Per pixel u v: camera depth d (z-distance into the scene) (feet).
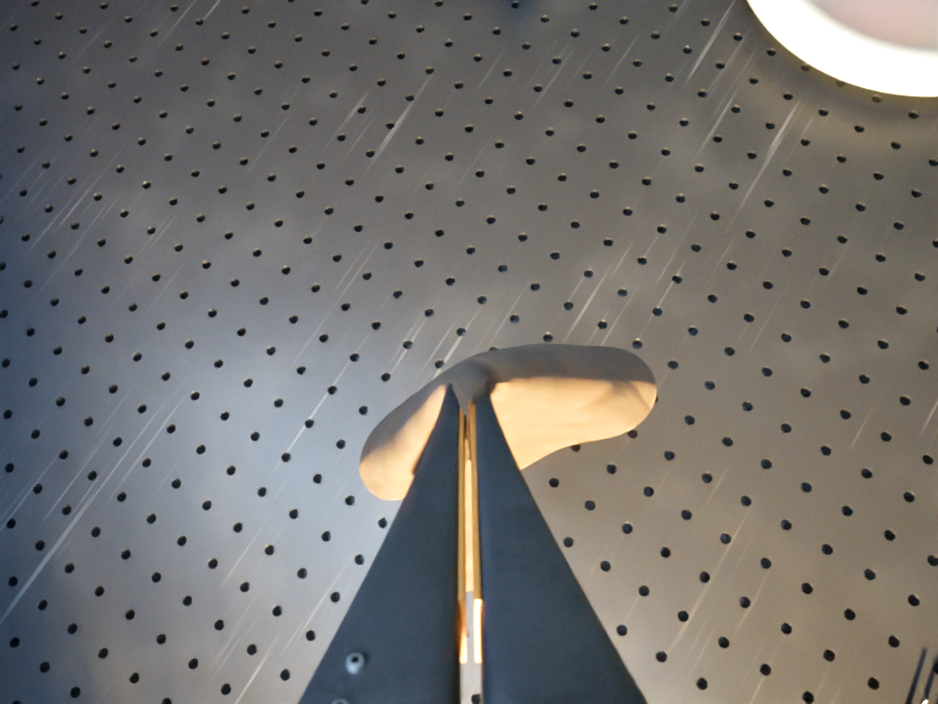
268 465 1.460
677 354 1.447
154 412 1.509
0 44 1.786
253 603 1.393
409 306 1.522
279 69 1.701
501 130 1.610
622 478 1.394
